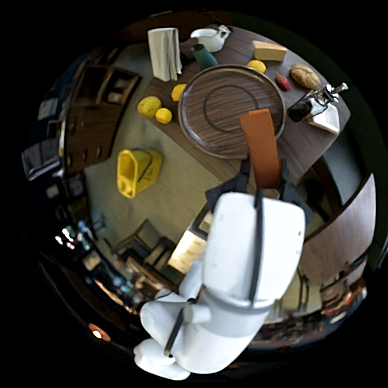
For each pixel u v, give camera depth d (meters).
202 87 0.240
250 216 0.104
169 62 0.188
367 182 0.133
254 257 0.080
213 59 0.176
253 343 2.648
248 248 0.090
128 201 1.907
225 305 0.070
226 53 0.180
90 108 0.614
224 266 0.088
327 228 0.300
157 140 1.223
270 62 0.153
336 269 0.321
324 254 0.339
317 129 0.206
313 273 0.402
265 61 0.157
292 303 1.815
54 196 1.661
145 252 1.531
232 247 0.094
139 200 1.761
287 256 0.078
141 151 1.112
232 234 0.100
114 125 1.181
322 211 0.620
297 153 0.270
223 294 0.069
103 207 2.615
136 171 0.959
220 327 0.051
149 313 0.090
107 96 0.803
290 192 0.113
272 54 0.113
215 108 0.261
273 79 0.189
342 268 0.295
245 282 0.076
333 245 0.303
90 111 0.658
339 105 0.108
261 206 0.106
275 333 2.443
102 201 2.490
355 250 0.223
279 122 0.215
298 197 0.112
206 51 0.137
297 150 0.266
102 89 0.572
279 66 0.149
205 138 0.307
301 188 0.891
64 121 0.429
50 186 1.361
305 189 0.872
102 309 1.136
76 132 0.670
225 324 0.052
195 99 0.264
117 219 2.456
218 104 0.254
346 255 0.268
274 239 0.087
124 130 1.318
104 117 0.920
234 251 0.092
